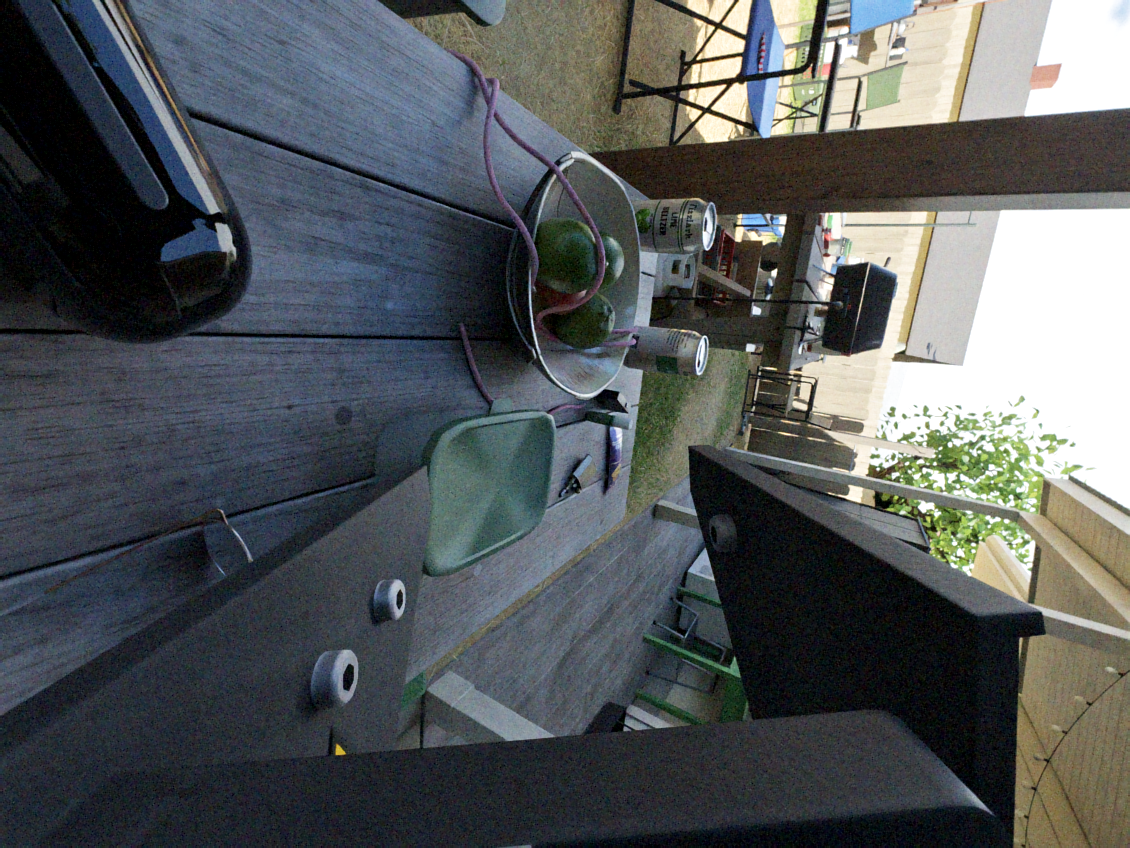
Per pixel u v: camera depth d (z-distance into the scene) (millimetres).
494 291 453
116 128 151
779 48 1884
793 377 5543
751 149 709
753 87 1705
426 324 388
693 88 1598
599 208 518
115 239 157
